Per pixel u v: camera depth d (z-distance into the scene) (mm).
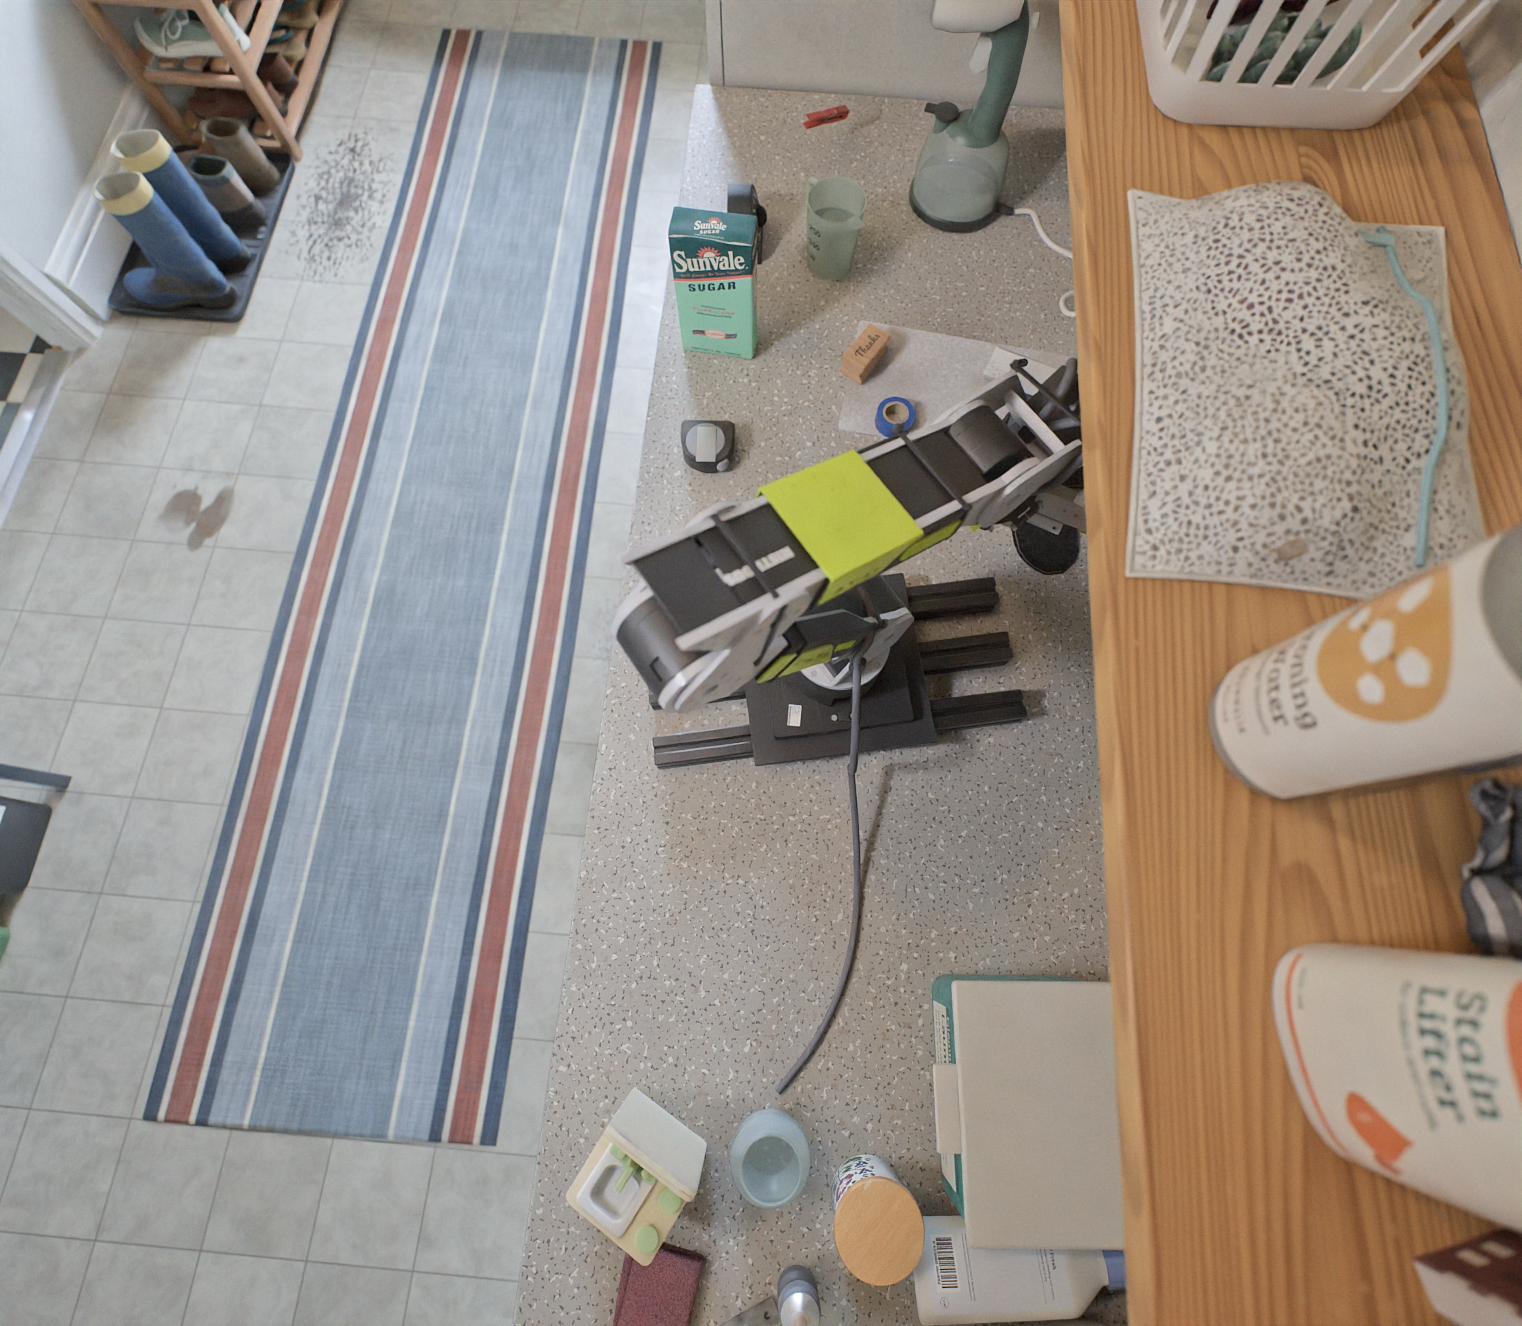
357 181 2207
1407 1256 311
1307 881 355
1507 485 420
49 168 1884
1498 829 338
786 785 795
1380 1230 313
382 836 1645
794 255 1006
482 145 2248
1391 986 279
